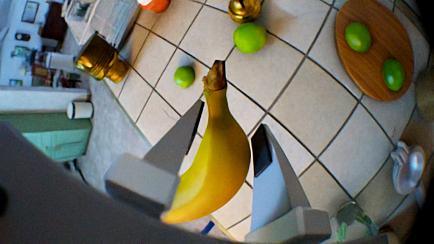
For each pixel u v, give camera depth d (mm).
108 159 2234
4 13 2112
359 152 124
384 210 68
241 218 238
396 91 73
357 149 127
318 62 166
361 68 115
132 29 415
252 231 52
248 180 236
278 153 65
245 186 238
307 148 181
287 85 200
